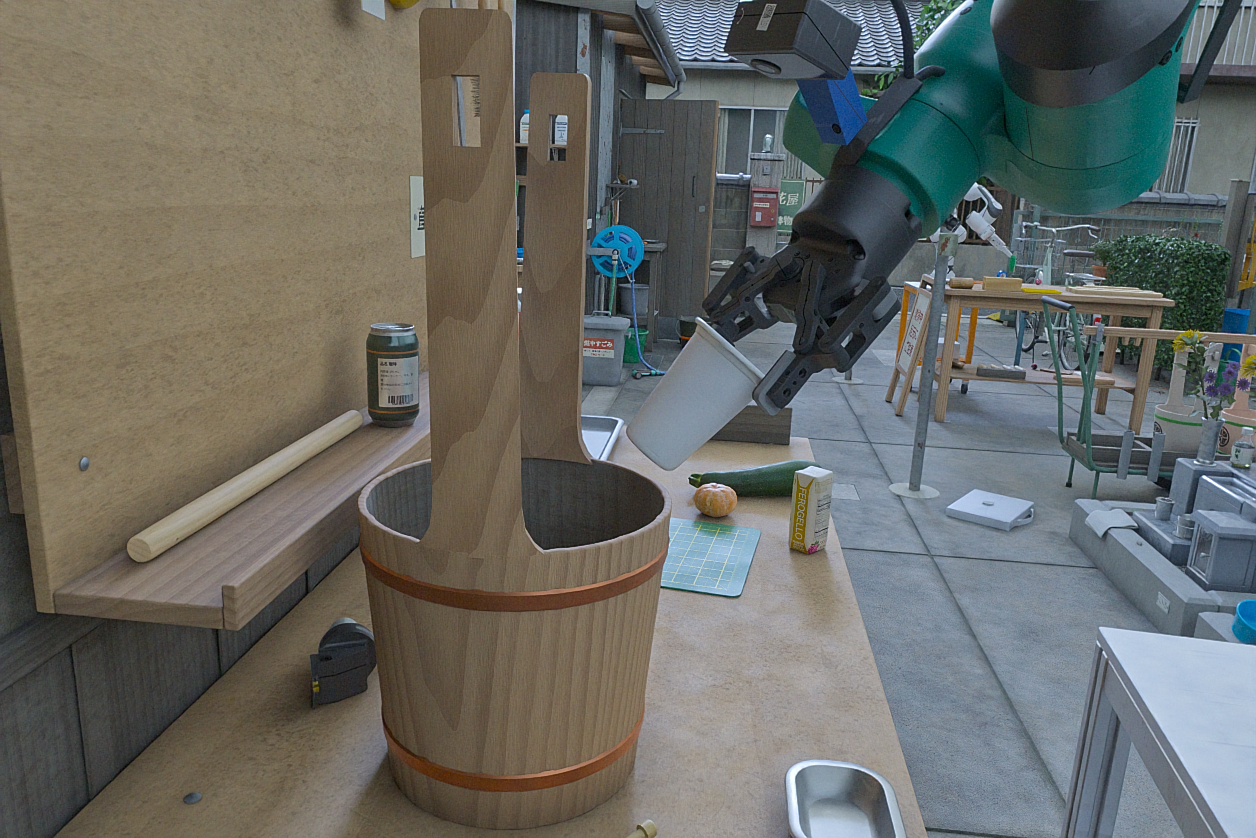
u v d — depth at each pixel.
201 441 0.716
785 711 0.806
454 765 0.631
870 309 0.557
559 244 0.757
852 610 1.007
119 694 0.696
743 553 1.146
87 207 0.572
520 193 5.859
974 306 5.101
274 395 0.829
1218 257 6.211
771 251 9.343
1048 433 5.115
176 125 0.657
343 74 0.928
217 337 0.729
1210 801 0.706
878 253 0.590
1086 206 0.588
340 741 0.736
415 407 0.967
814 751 0.750
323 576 1.053
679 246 7.419
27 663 0.586
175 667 0.768
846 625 0.971
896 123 0.595
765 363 6.830
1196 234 7.511
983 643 2.660
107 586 0.573
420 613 0.602
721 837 0.646
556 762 0.634
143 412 0.641
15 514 0.581
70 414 0.569
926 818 1.899
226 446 0.754
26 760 0.601
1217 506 2.996
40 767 0.615
